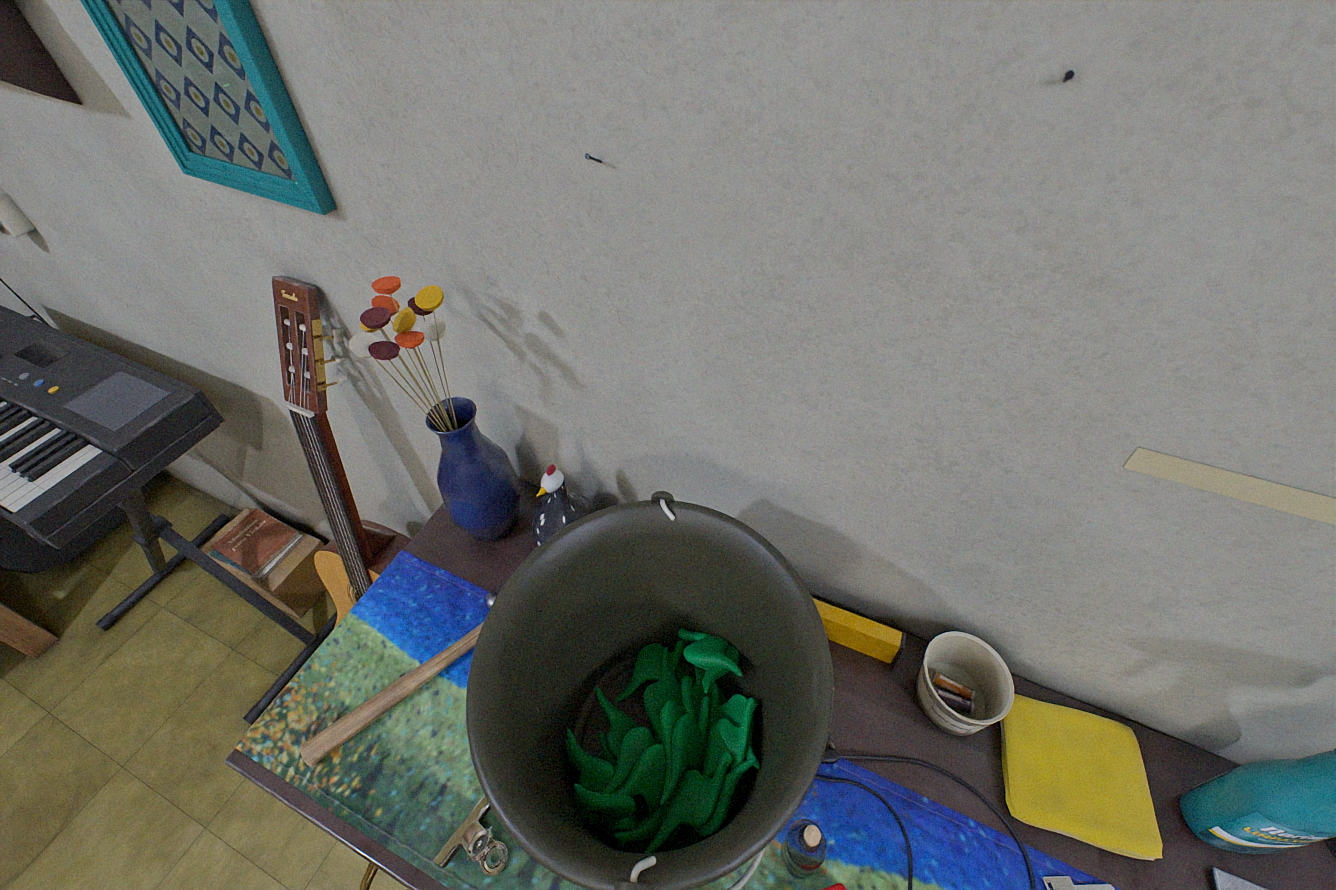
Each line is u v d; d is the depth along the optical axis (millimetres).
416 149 591
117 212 940
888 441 579
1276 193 339
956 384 507
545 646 597
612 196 529
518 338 719
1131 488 501
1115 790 626
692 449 717
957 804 636
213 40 594
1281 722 602
